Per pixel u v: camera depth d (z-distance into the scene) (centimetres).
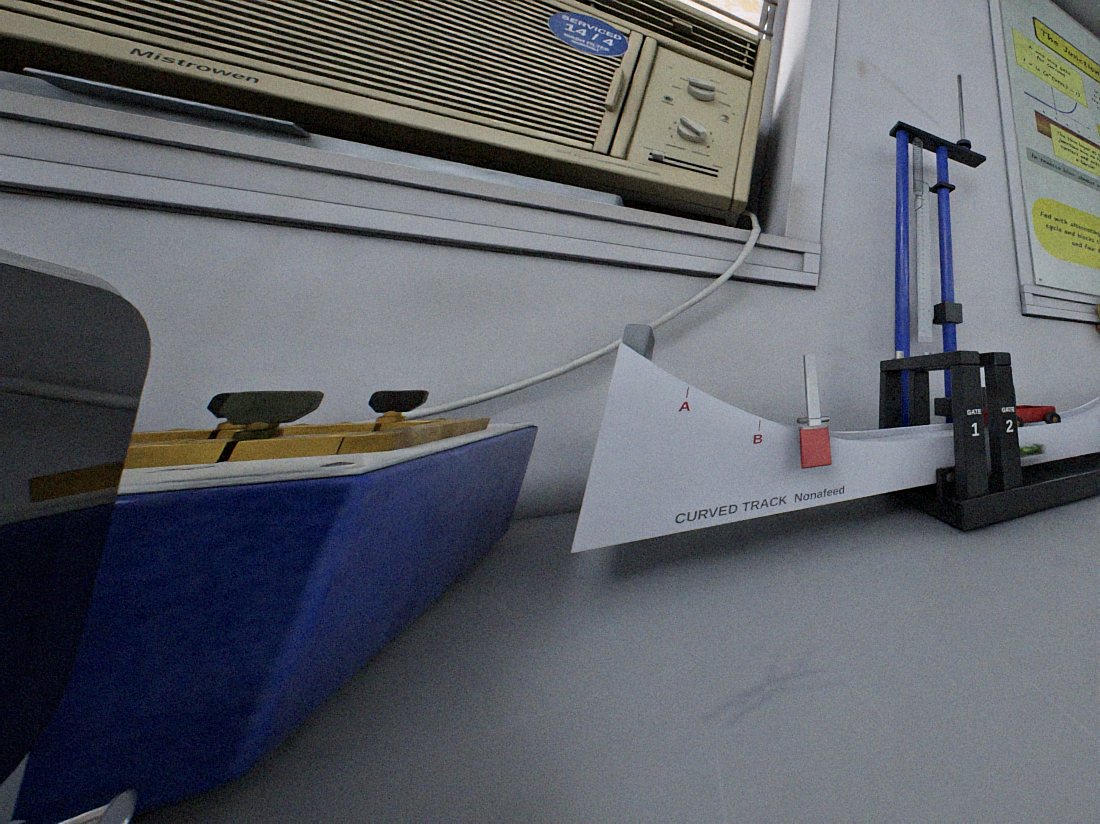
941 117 73.1
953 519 25.6
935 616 16.1
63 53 29.3
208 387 24.4
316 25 36.4
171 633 9.1
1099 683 12.4
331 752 10.4
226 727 9.1
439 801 9.1
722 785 9.4
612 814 8.8
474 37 43.2
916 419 39.5
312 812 8.9
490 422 30.5
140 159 25.1
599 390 34.7
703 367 39.7
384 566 12.7
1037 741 10.4
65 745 8.2
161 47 31.5
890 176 61.6
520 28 45.7
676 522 19.6
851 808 8.8
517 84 43.7
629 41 51.9
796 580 19.2
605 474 18.7
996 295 67.1
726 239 43.9
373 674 13.2
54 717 8.2
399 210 30.8
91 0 30.1
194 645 9.2
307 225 28.2
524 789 9.3
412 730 11.0
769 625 15.6
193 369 24.3
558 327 34.4
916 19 77.8
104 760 8.3
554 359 33.6
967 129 76.5
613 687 12.5
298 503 10.5
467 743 10.6
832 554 22.1
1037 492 28.7
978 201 71.9
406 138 39.7
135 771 8.5
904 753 10.1
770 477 22.5
